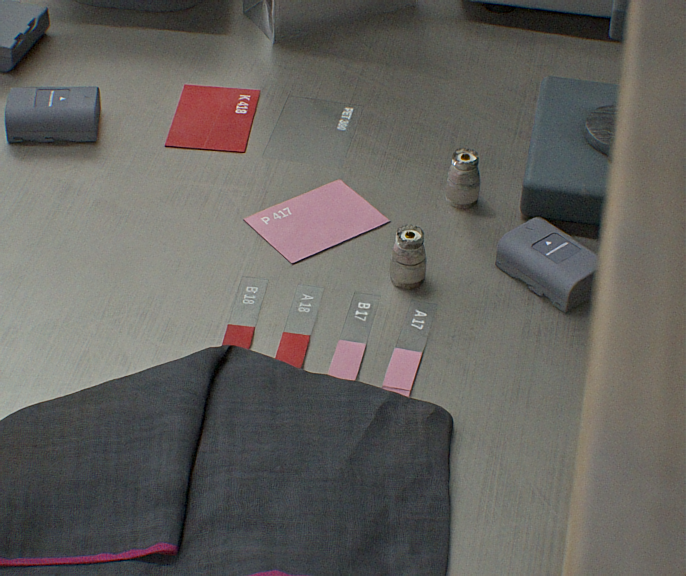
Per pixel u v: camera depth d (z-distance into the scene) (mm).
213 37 1122
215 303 911
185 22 1136
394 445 817
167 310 905
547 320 908
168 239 953
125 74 1084
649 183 233
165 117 1047
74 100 1022
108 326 894
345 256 945
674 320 211
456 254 950
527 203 964
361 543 771
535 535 788
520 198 968
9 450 805
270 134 1036
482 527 791
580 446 199
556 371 876
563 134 993
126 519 777
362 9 1140
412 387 864
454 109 1063
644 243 223
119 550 767
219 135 1032
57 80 1076
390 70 1096
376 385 864
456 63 1105
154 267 933
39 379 861
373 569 763
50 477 795
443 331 898
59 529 776
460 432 840
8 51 1070
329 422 825
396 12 1153
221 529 772
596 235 967
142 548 764
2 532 770
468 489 810
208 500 782
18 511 776
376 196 990
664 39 263
